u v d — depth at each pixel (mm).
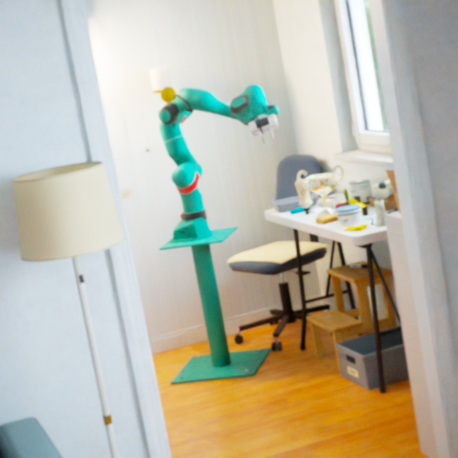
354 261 6716
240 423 5565
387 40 4164
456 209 4319
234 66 6983
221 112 6151
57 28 3801
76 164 3757
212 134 6984
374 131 6367
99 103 3860
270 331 7045
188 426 5649
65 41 3813
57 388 3925
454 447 4411
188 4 6857
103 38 6724
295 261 6592
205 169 6994
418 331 4620
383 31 4176
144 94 6832
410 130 4215
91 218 3539
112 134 6798
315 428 5329
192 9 6868
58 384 3924
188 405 5957
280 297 7228
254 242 7138
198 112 6944
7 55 3761
